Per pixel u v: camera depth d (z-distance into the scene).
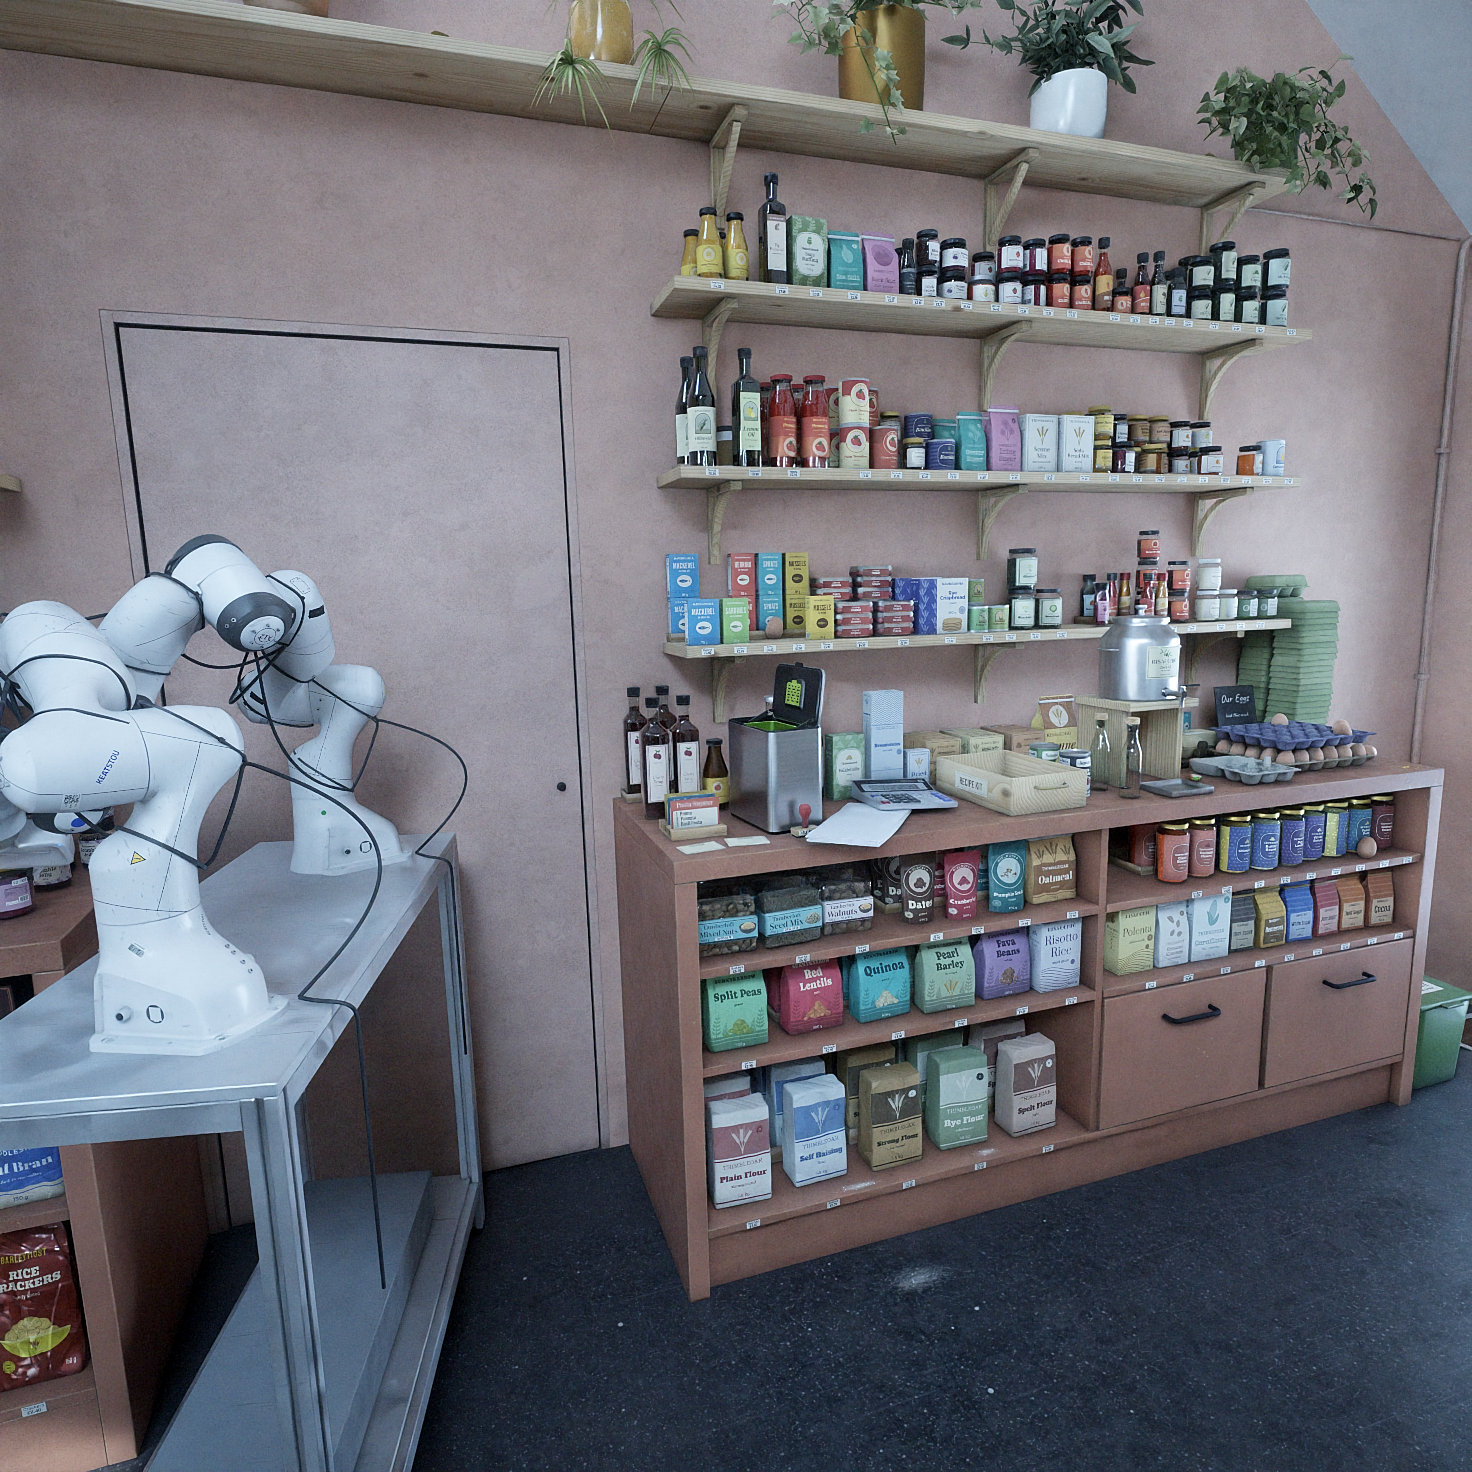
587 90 1.930
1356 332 2.883
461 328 2.060
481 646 2.174
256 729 2.045
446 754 2.184
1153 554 2.668
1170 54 2.531
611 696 2.291
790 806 1.944
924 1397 1.690
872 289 2.163
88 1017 1.167
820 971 2.010
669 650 2.251
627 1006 2.346
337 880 1.701
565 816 2.298
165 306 1.877
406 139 1.971
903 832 1.937
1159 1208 2.179
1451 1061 2.674
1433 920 3.254
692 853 1.819
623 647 2.282
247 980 1.134
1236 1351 1.773
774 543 2.369
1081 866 2.181
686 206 2.177
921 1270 2.002
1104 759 2.340
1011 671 2.657
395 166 1.972
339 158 1.937
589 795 2.310
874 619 2.310
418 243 2.007
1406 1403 1.654
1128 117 2.518
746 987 1.941
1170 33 2.522
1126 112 2.514
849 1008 2.076
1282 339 2.550
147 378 1.885
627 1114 2.470
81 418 1.859
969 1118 2.171
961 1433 1.617
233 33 1.705
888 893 2.130
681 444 2.190
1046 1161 2.220
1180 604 2.582
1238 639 2.911
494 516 2.141
